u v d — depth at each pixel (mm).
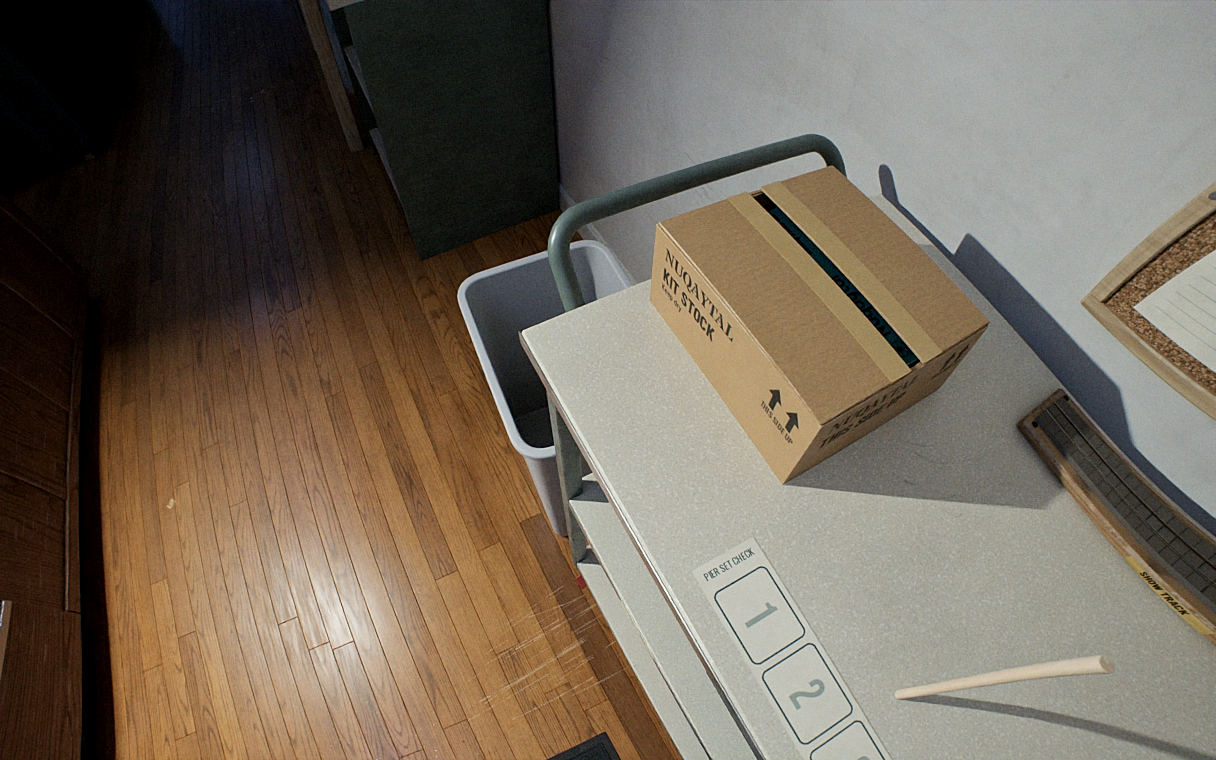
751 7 720
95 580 1238
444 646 1188
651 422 488
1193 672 356
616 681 1147
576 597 1244
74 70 2289
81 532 1299
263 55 2697
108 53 2641
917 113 566
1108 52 374
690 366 516
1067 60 399
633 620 746
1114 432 484
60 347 1422
